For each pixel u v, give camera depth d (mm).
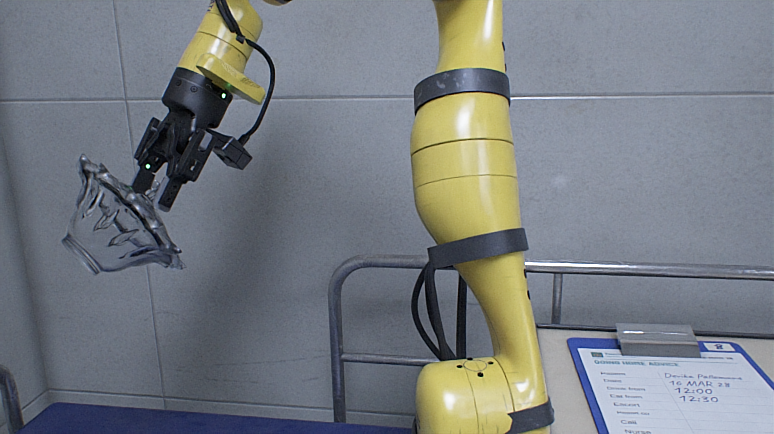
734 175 1044
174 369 1320
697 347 864
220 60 745
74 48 1170
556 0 1018
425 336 635
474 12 594
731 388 780
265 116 1146
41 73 1194
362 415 1277
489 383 522
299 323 1245
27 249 1301
